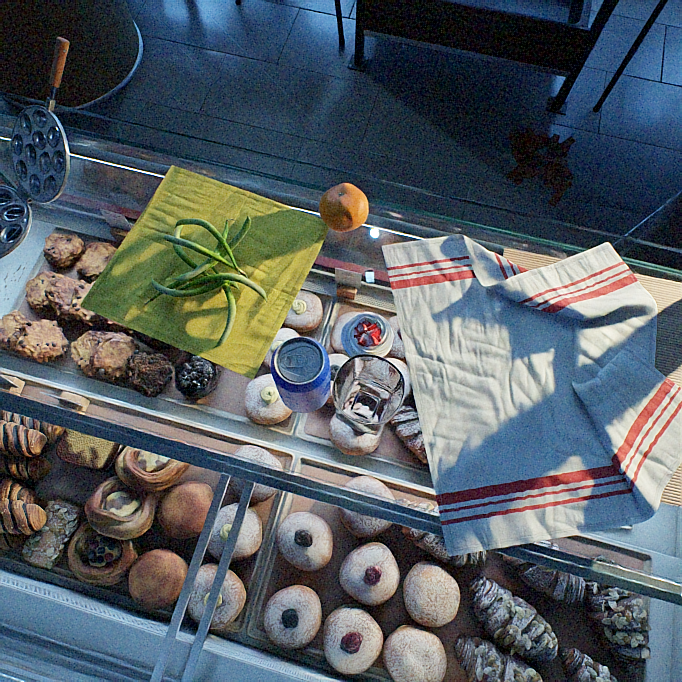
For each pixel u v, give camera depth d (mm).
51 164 750
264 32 2119
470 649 800
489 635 831
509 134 1952
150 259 770
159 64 2060
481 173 1893
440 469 670
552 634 802
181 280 730
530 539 642
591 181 1883
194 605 804
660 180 1885
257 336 730
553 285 748
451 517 650
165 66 2057
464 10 1745
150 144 1931
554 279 756
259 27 2129
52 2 1637
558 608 845
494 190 1868
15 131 776
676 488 661
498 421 688
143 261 769
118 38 1903
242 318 739
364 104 1997
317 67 2059
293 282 758
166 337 728
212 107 1989
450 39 1853
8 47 1716
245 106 1992
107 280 758
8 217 786
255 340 728
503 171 1896
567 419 689
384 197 1856
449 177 1886
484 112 1986
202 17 2146
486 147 1932
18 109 1983
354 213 747
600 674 769
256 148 1926
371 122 1969
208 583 810
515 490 661
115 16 1857
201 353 721
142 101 2000
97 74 1906
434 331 733
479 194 1862
